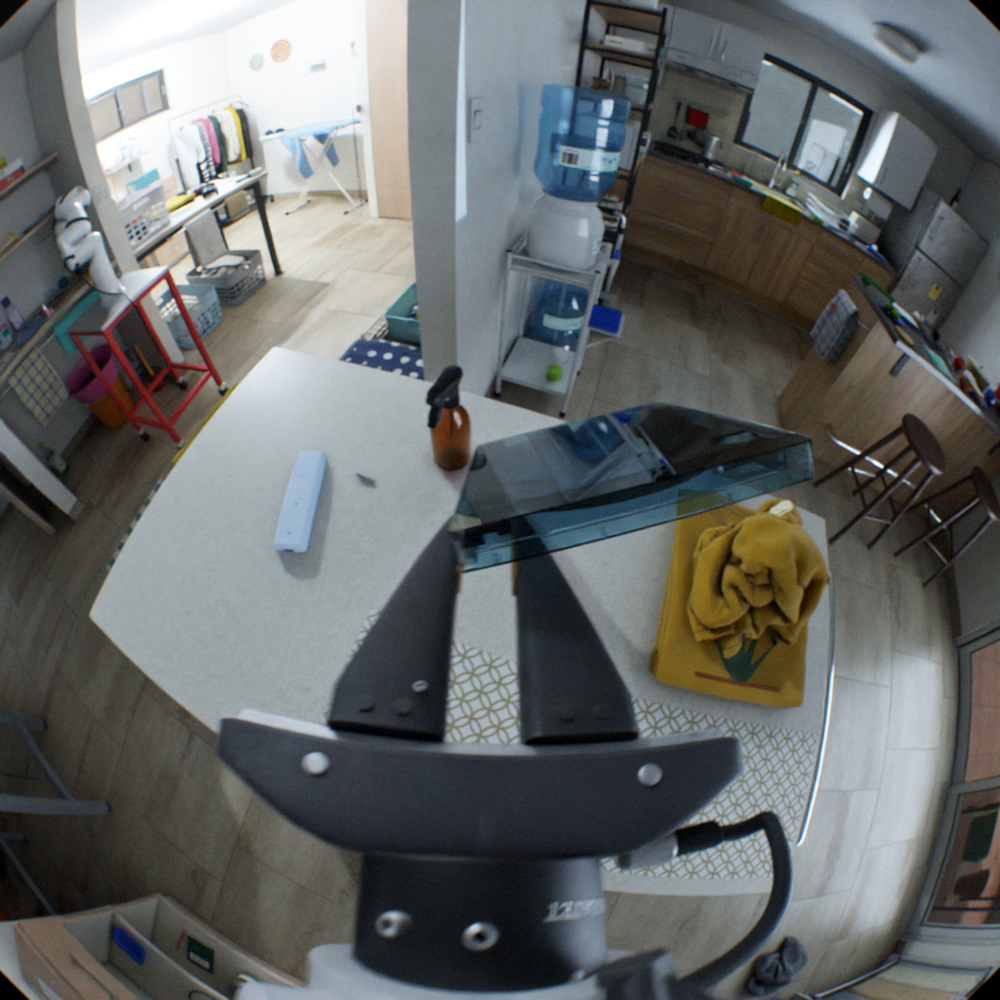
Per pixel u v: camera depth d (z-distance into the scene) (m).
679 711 0.506
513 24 0.539
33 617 1.049
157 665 0.474
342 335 2.026
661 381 1.971
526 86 0.800
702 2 0.993
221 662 0.497
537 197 1.384
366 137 2.273
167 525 0.601
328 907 0.763
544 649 0.117
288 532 0.592
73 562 1.237
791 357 2.276
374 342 1.809
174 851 0.741
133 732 0.945
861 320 1.207
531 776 0.082
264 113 2.477
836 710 1.137
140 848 0.697
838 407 1.502
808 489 1.689
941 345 1.103
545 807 0.076
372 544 0.616
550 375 1.706
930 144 0.807
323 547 0.608
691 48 1.259
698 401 1.921
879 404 1.360
